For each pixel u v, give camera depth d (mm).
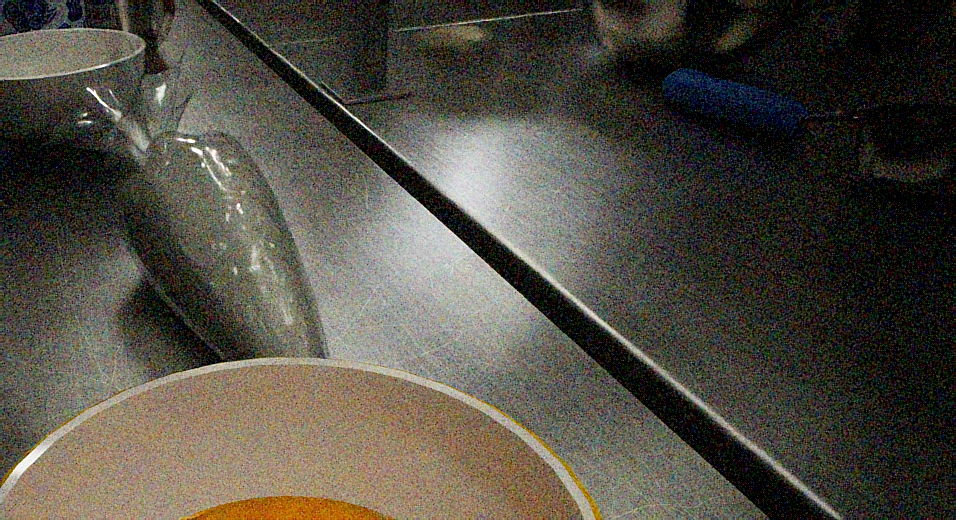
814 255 411
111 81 549
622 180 500
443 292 401
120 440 236
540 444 206
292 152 572
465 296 397
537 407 323
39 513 216
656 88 643
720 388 327
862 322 359
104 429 232
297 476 254
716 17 605
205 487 251
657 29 626
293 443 252
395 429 241
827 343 348
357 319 385
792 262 406
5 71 633
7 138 567
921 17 676
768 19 610
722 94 557
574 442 305
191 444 248
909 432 299
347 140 586
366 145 610
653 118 587
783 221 443
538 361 349
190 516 250
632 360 354
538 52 748
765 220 445
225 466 252
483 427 220
